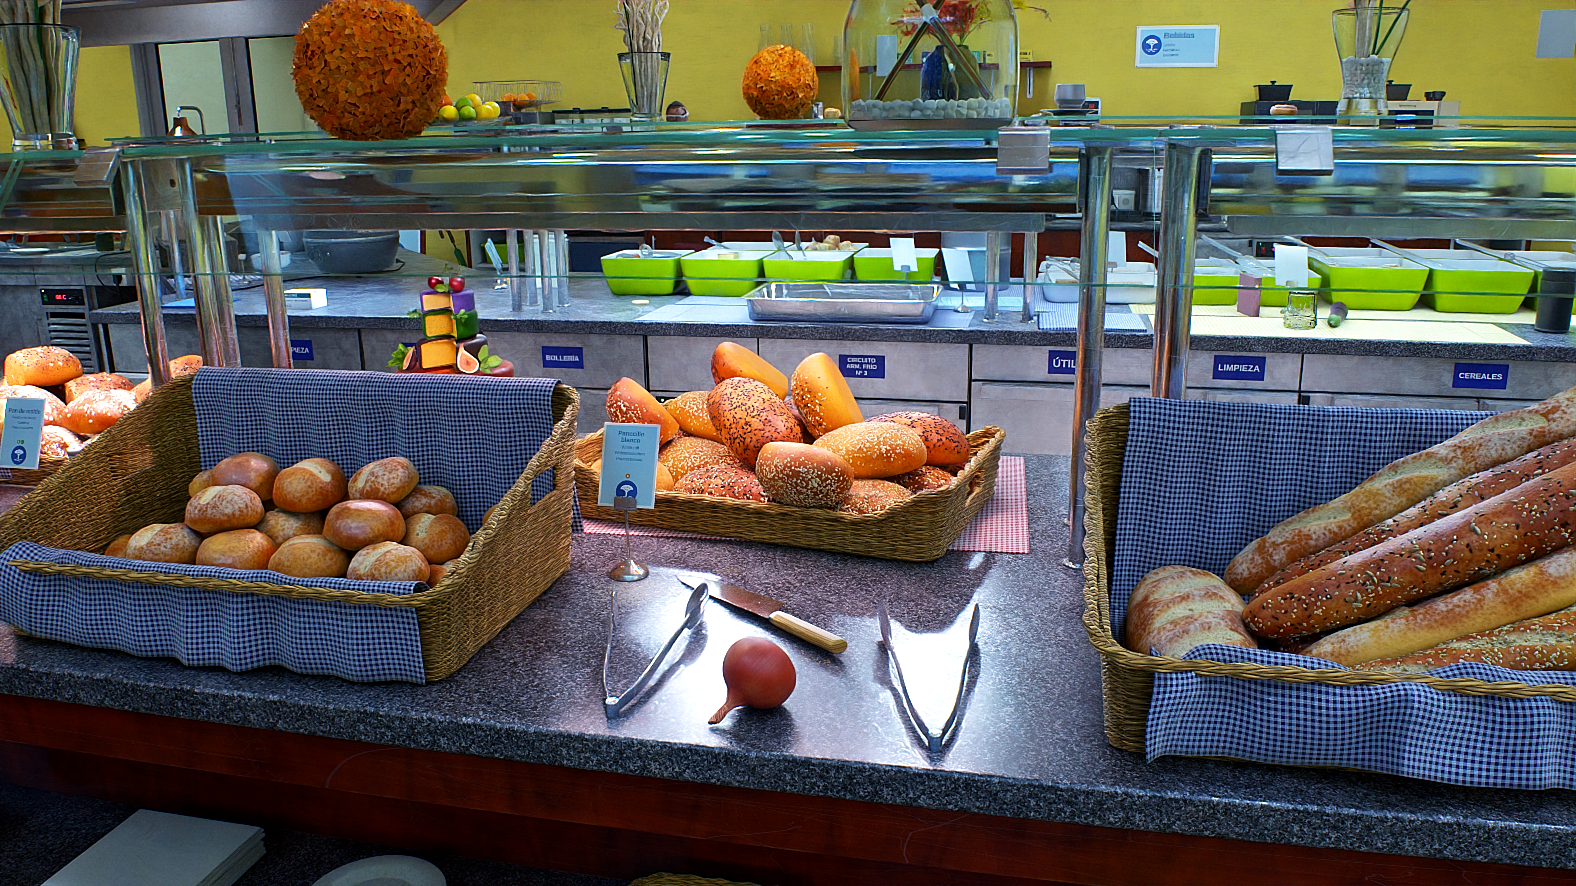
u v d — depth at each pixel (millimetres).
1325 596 1077
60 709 1282
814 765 1046
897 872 1437
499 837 1562
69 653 1268
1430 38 6105
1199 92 6439
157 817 1599
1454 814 933
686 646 1275
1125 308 3311
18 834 1630
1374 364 2848
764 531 1576
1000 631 1299
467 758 1168
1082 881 1049
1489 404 2766
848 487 1516
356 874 1458
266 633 1209
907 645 1269
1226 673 973
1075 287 3386
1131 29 6435
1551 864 918
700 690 1175
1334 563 1097
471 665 1235
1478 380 2800
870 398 3170
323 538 1344
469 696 1167
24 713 1298
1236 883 1016
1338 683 954
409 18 1492
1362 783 983
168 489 1571
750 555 1542
